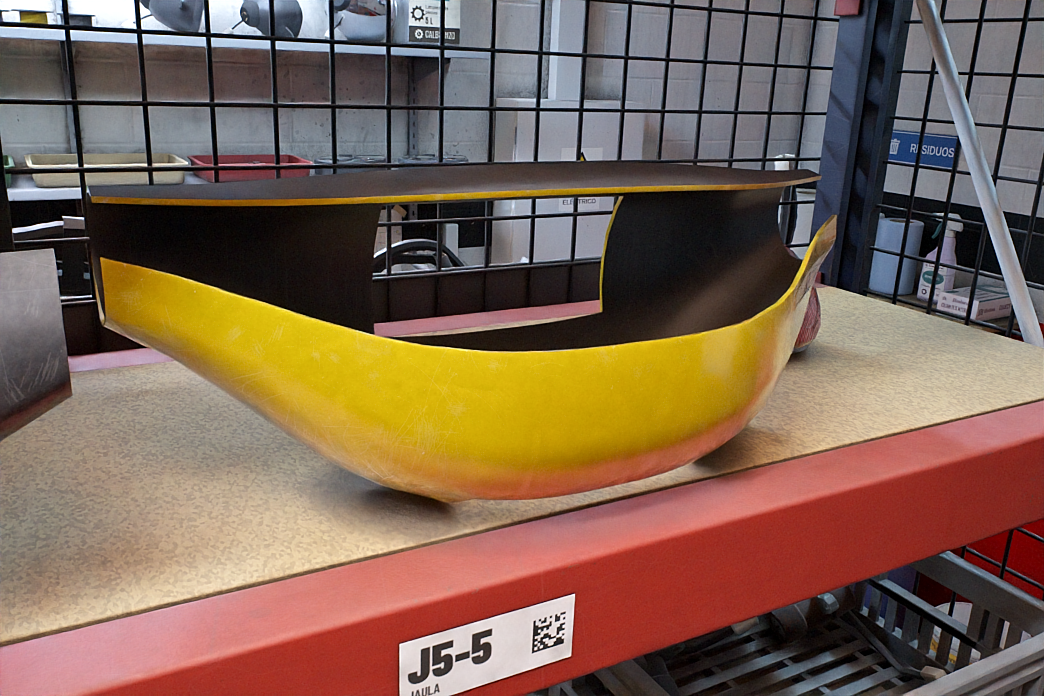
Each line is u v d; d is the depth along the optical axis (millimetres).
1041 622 814
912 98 2959
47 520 447
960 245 2870
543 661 440
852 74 965
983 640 878
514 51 826
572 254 925
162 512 460
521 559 432
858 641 982
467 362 404
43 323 319
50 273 325
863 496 532
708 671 932
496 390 409
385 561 425
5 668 341
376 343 399
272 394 413
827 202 1014
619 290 612
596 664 460
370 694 395
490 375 407
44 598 385
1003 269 864
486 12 2646
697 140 963
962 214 2852
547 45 2772
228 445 541
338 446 424
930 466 559
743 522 486
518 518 469
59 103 661
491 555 434
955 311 2630
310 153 2508
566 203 2801
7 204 657
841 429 606
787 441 583
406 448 414
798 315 533
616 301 612
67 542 428
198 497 477
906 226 1026
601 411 431
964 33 2778
